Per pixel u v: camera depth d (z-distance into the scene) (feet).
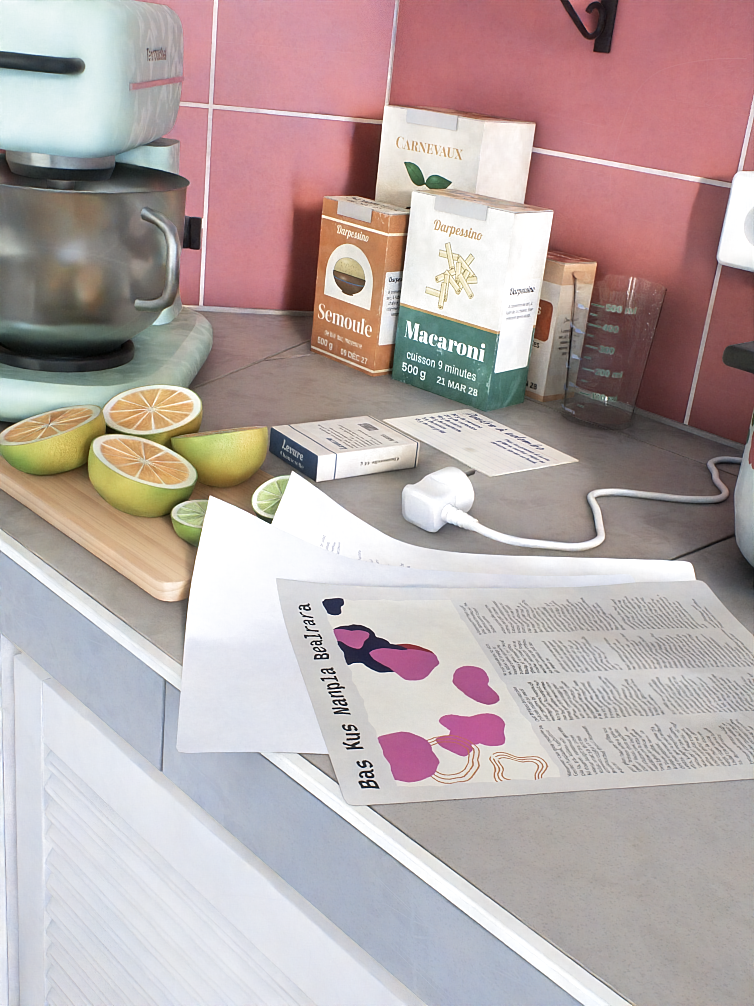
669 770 1.897
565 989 1.456
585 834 1.721
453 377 3.735
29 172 3.028
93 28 2.791
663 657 2.251
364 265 3.851
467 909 1.565
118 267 2.990
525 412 3.715
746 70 3.351
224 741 1.845
